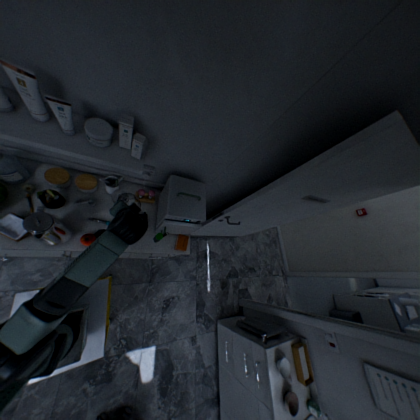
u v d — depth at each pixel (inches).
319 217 100.51
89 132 22.50
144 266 69.25
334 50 18.45
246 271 96.59
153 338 62.12
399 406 35.54
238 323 66.67
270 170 40.85
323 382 48.67
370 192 40.23
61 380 47.41
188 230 40.43
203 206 37.66
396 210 71.95
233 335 62.29
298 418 45.56
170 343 64.38
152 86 21.68
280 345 50.97
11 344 11.22
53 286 11.95
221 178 44.00
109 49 17.98
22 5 14.91
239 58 18.98
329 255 92.20
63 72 19.97
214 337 73.86
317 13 15.73
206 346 70.80
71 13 15.43
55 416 44.73
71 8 15.14
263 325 59.20
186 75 20.53
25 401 43.14
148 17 15.77
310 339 53.69
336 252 89.43
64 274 12.39
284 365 48.05
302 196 39.00
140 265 68.59
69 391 47.45
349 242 85.02
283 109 25.20
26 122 21.17
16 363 11.09
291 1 14.99
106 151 25.31
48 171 33.11
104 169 39.09
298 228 111.58
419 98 23.96
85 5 14.98
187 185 37.40
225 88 22.10
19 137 20.22
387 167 28.52
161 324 65.06
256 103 24.20
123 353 56.30
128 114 25.49
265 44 17.84
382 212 75.83
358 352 43.07
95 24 16.14
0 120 19.84
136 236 15.01
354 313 113.47
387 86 22.27
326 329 49.79
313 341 52.81
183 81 21.18
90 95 22.63
